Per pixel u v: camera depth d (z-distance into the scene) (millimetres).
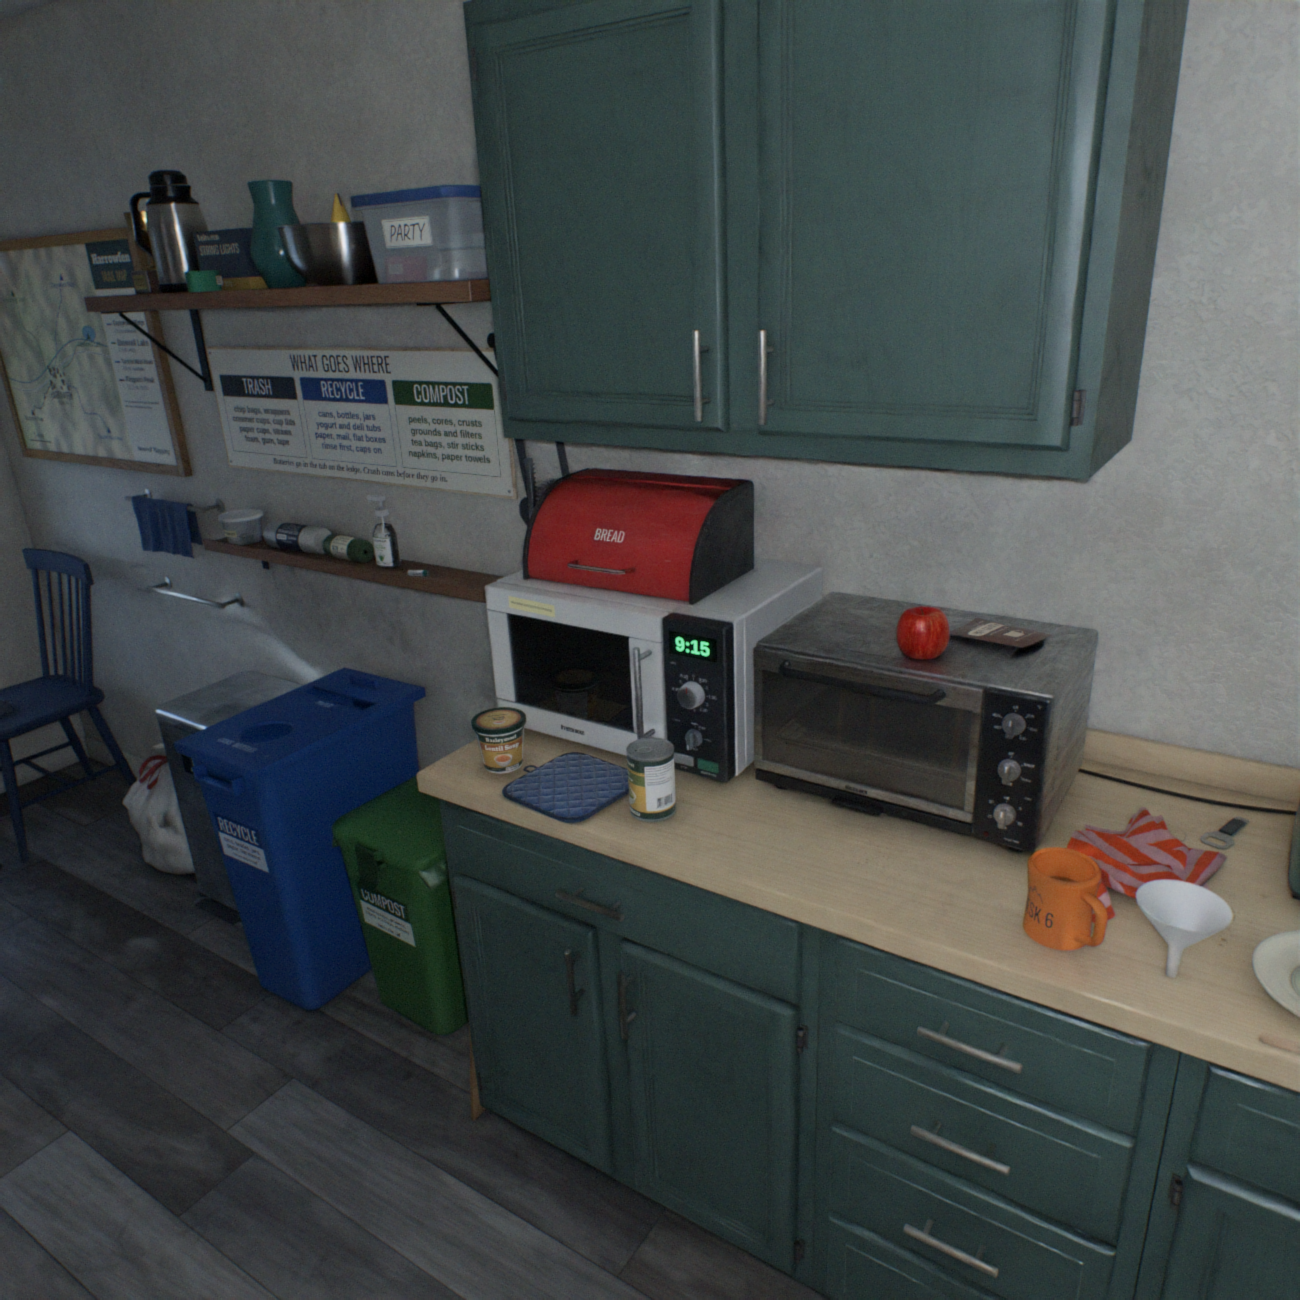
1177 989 1166
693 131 1401
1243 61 1293
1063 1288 1356
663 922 1563
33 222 2971
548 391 1699
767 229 1384
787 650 1532
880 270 1326
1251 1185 1171
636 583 1698
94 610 3553
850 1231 1559
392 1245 1903
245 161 2384
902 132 1255
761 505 1903
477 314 2139
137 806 3033
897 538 1771
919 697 1378
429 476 2370
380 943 2415
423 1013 2417
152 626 3358
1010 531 1656
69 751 3889
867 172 1295
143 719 3615
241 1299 1815
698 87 1374
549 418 1708
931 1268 1492
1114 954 1228
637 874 1566
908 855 1450
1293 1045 1068
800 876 1413
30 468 3476
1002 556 1677
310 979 2484
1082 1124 1265
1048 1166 1304
